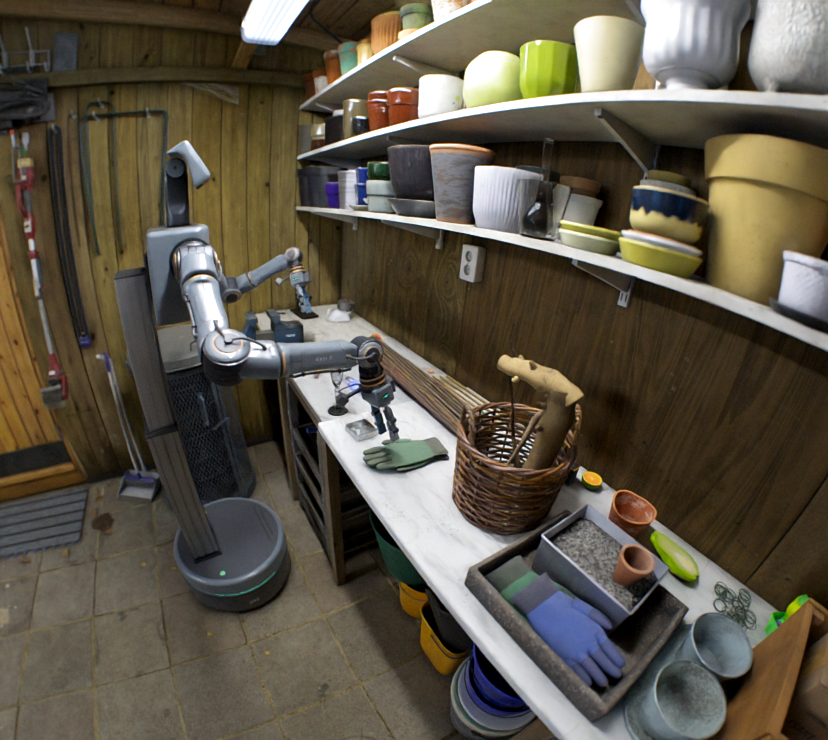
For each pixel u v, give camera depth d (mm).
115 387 1787
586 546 661
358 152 1529
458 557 741
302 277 1429
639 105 451
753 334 584
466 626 606
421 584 1372
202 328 677
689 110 401
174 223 885
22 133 988
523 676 509
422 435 1133
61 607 1160
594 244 595
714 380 676
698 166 591
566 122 660
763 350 571
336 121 1401
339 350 793
